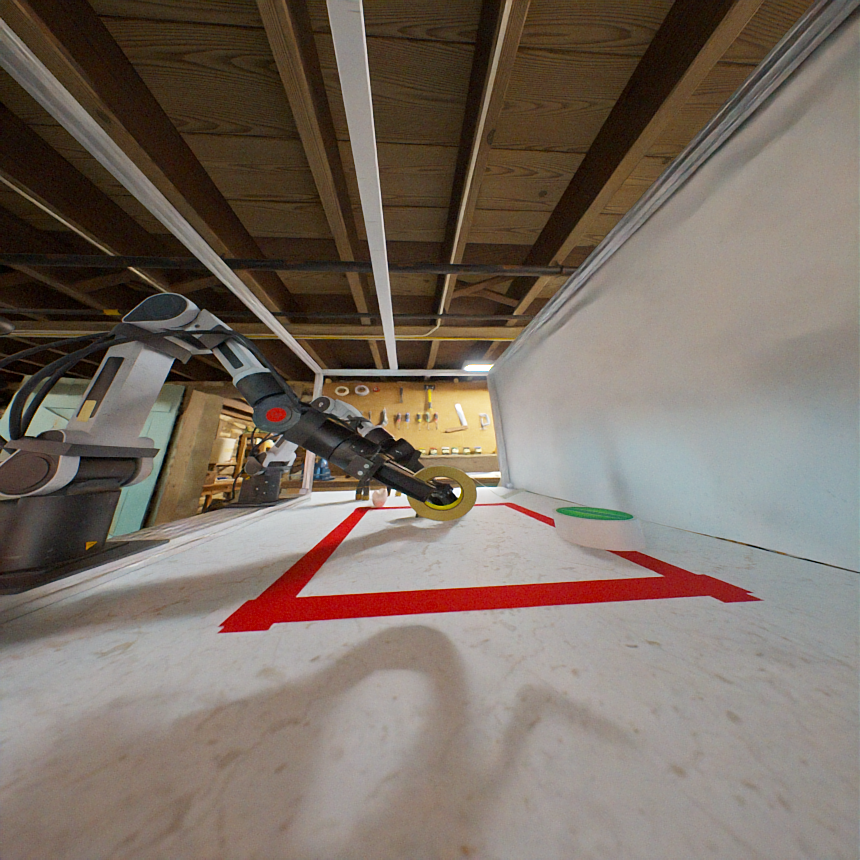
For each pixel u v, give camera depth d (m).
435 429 2.065
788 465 0.294
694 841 0.077
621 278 0.514
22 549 0.228
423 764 0.098
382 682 0.135
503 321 1.400
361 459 0.227
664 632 0.169
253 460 0.616
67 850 0.078
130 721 0.117
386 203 0.882
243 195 0.846
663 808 0.084
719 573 0.251
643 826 0.080
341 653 0.156
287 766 0.098
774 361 0.303
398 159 0.754
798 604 0.197
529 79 0.601
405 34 0.534
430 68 0.581
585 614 0.190
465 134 0.648
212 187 0.796
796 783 0.090
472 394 2.188
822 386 0.268
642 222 0.457
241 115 0.653
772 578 0.239
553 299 0.694
